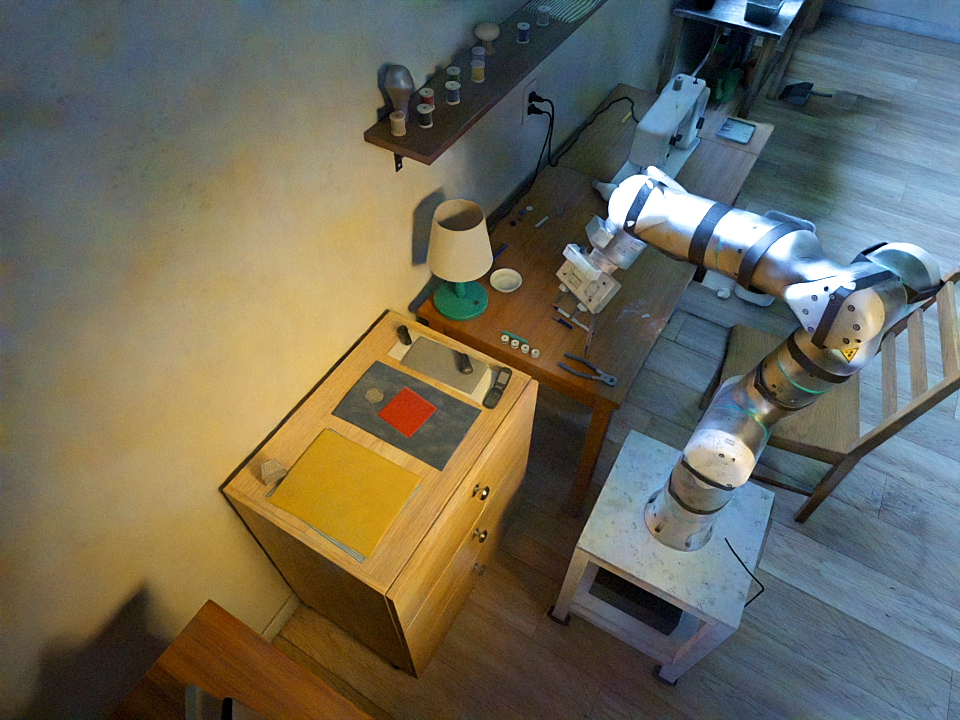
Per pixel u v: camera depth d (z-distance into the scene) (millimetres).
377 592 1197
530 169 2141
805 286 861
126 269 913
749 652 1874
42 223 782
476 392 1473
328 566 1280
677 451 1582
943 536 2104
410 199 1527
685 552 1421
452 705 1779
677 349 2587
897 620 1937
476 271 1539
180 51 846
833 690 1816
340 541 1247
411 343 1553
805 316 872
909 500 2182
